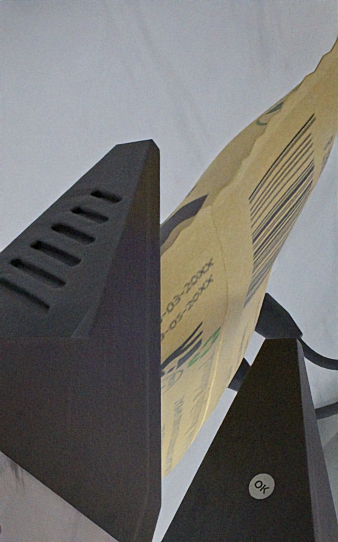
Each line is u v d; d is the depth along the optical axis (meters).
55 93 0.359
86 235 0.135
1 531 0.094
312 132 0.158
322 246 0.812
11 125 0.351
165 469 0.261
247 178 0.150
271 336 0.681
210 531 0.178
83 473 0.109
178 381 0.188
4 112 0.343
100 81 0.377
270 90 0.511
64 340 0.111
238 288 0.172
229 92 0.474
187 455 0.954
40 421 0.103
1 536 0.094
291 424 0.180
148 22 0.376
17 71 0.333
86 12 0.341
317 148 0.162
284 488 0.174
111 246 0.130
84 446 0.109
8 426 0.099
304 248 0.773
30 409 0.102
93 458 0.110
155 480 0.122
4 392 0.099
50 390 0.105
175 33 0.397
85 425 0.110
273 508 0.174
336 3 0.502
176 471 0.964
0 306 0.129
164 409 0.200
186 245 0.149
